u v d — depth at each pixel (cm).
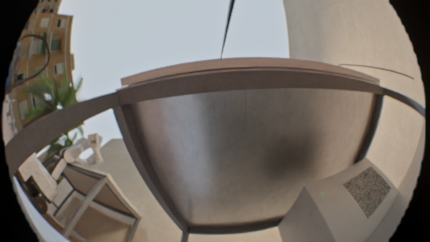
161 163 46.7
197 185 51.2
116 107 32.3
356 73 27.4
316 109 36.0
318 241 15.0
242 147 42.4
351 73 27.9
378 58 34.7
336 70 28.6
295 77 27.9
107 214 89.7
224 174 47.9
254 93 35.0
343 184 22.8
